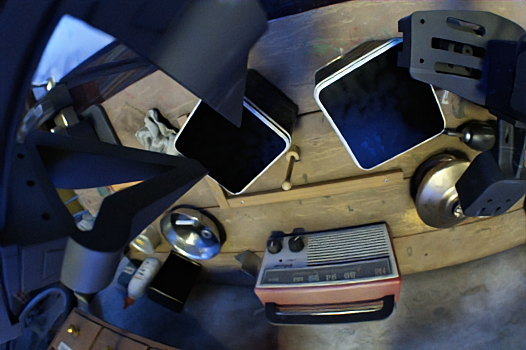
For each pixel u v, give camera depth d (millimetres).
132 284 571
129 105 388
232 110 80
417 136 189
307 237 443
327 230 448
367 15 244
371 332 402
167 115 384
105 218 51
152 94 367
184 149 251
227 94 65
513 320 242
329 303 353
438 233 398
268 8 956
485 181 103
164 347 335
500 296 308
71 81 518
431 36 101
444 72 132
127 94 376
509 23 75
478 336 272
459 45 112
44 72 385
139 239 551
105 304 686
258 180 417
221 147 240
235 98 74
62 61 363
